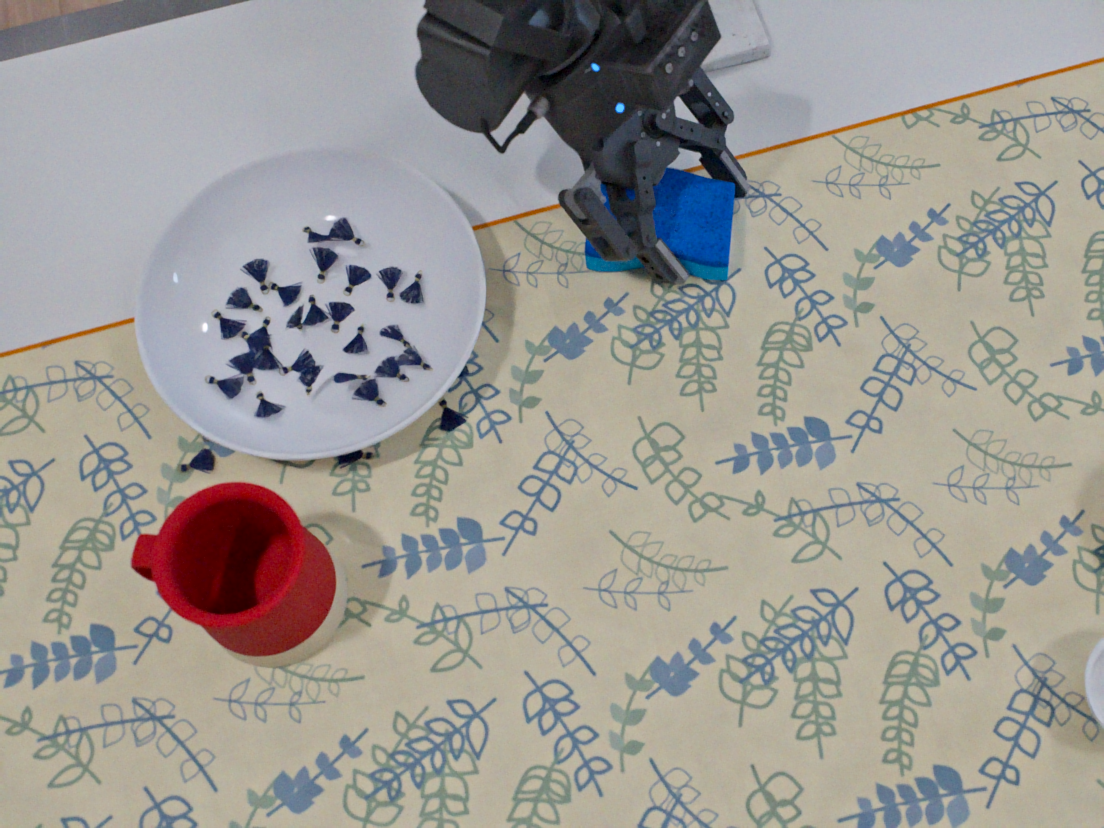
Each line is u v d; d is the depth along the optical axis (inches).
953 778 32.38
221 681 33.19
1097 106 39.00
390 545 34.40
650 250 35.34
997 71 39.45
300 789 32.28
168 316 35.41
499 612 33.79
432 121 38.85
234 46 39.75
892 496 34.86
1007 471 35.10
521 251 37.34
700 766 32.47
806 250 37.36
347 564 34.22
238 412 34.97
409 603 33.87
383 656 33.40
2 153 38.48
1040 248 37.38
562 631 33.62
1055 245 37.41
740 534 34.50
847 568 34.19
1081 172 38.23
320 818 32.05
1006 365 36.15
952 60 39.59
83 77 39.37
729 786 32.31
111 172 38.26
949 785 32.32
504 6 30.07
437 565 34.21
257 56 39.63
